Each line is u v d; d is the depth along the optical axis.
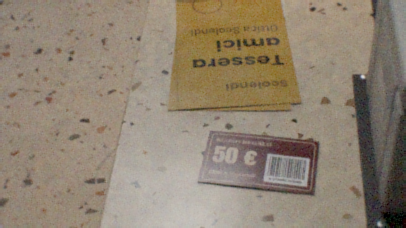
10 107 1.998
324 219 0.535
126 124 0.611
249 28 0.695
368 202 0.541
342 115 0.610
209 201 0.550
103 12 2.293
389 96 0.507
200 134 0.600
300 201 0.547
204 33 0.691
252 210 0.543
